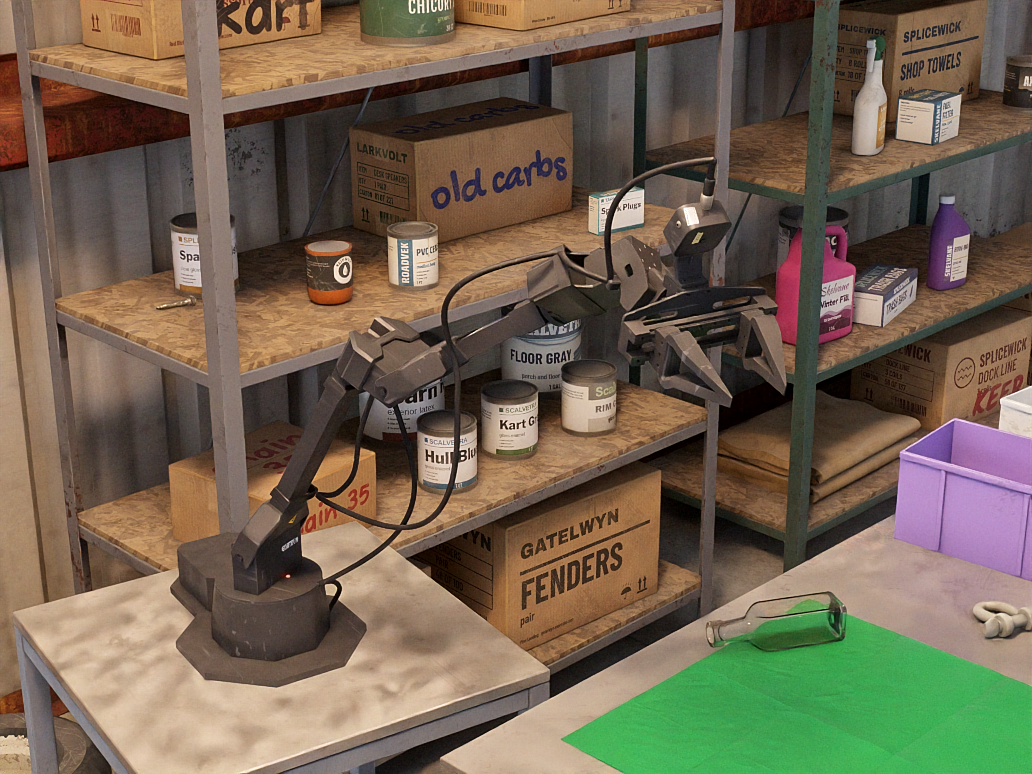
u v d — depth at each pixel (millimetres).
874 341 3895
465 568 3347
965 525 2107
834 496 4022
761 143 3981
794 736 1752
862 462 4105
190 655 1958
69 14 3061
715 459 3539
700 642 1935
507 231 3297
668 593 3576
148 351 2717
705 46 4342
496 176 3269
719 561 3977
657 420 3458
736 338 1560
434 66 2728
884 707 1803
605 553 3431
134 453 3409
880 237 4686
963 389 4369
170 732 1825
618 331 4375
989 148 4015
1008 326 4430
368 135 3213
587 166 4182
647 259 1619
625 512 3440
